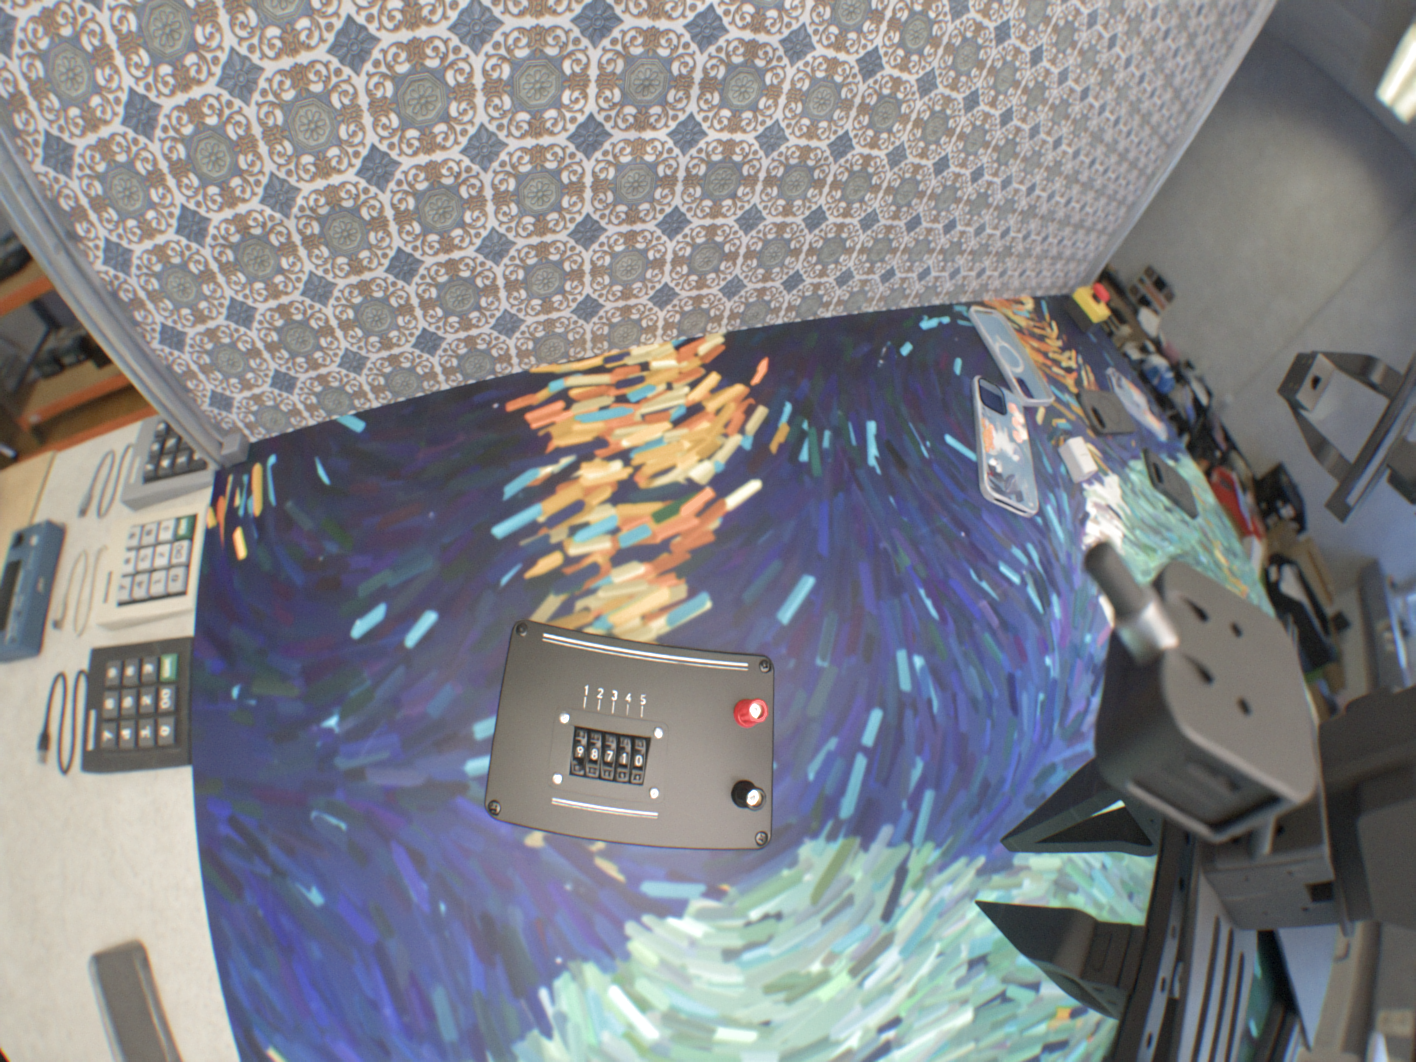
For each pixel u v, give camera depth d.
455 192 0.228
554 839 0.193
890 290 0.519
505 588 0.269
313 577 0.224
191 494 0.269
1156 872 0.071
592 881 0.185
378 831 0.159
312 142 0.155
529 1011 0.128
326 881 0.129
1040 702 0.304
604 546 0.305
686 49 0.227
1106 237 0.680
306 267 0.199
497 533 0.288
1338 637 1.300
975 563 0.371
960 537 0.383
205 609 0.175
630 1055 0.126
